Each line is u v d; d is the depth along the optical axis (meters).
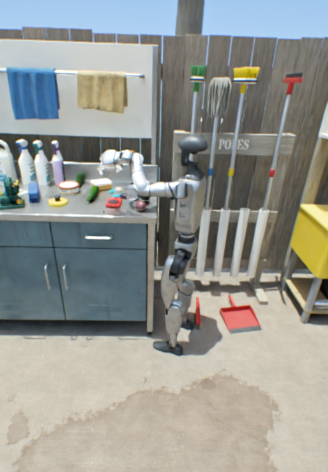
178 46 1.889
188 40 1.875
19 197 1.604
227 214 2.112
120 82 1.723
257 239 2.214
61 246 1.660
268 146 1.956
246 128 2.125
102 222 1.579
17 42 1.726
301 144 2.183
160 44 1.881
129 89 1.847
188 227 1.519
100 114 1.912
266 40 1.880
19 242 1.644
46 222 1.589
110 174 2.090
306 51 1.912
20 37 1.855
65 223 1.593
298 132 2.144
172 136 2.145
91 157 2.206
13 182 1.575
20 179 2.071
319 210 2.059
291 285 2.373
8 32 1.842
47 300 1.841
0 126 1.940
